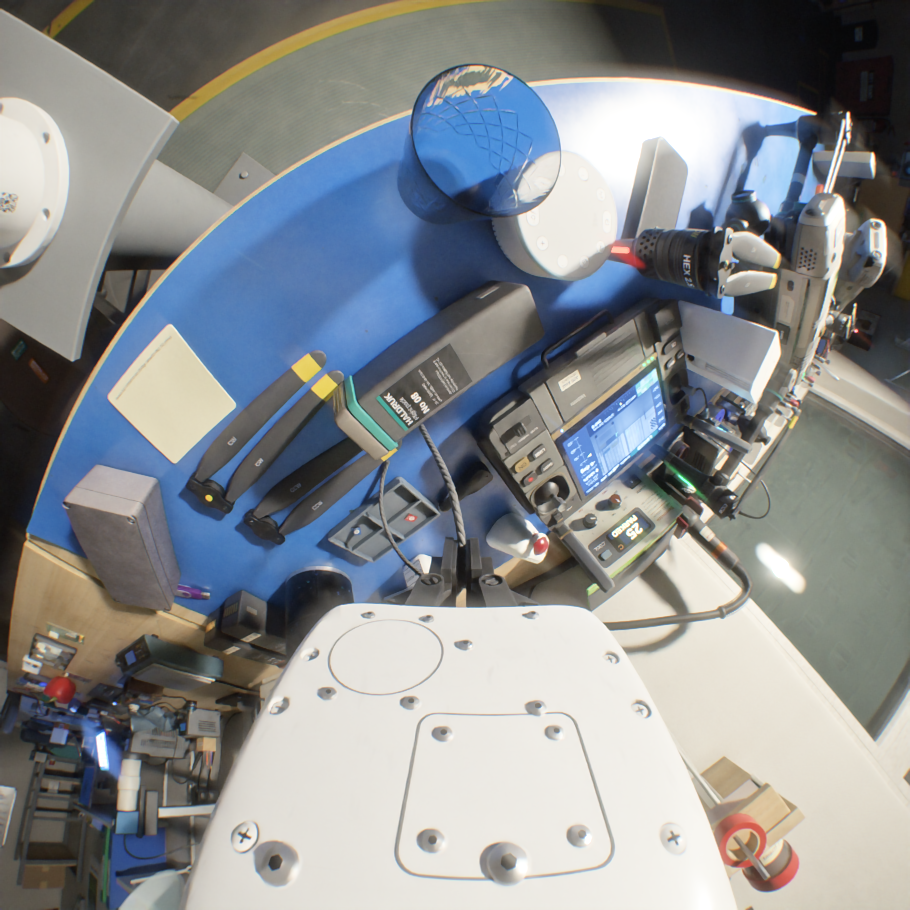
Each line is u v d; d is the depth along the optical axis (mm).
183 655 307
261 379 190
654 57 392
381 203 151
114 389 127
